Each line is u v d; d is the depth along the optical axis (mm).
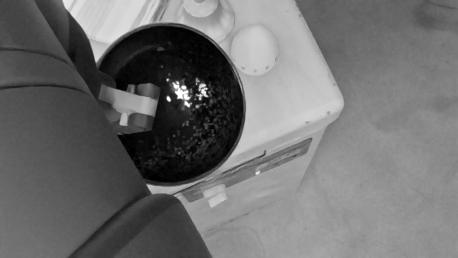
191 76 451
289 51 709
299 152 880
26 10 81
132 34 378
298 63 704
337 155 1551
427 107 1594
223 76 433
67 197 62
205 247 81
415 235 1482
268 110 685
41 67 73
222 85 441
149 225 66
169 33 415
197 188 810
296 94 691
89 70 260
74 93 77
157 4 699
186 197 840
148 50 435
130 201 72
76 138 70
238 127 406
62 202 61
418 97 1603
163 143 445
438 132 1571
